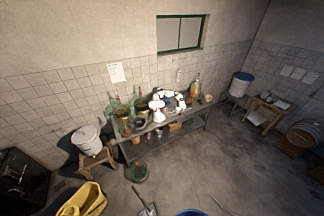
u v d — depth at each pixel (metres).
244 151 2.521
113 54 1.597
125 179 2.098
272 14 2.423
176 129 2.697
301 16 2.104
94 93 1.766
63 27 1.234
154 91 2.291
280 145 2.521
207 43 2.252
